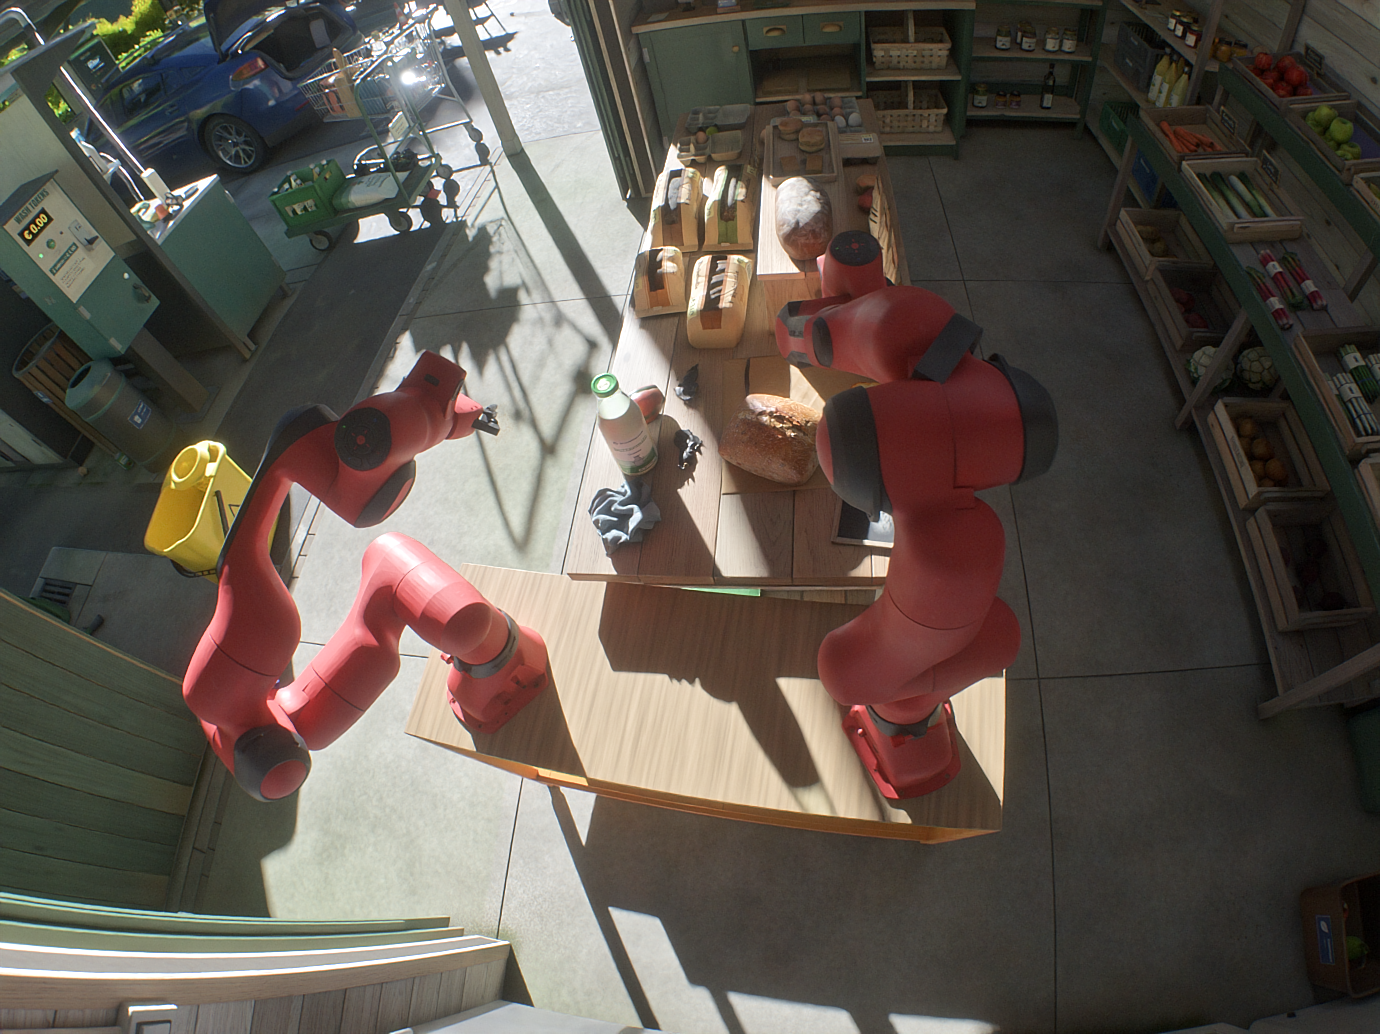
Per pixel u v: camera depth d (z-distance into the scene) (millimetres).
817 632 1146
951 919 1405
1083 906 1351
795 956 1418
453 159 4106
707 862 1586
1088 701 1644
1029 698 1684
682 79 2924
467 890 1609
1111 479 2010
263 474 687
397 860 1674
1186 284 2209
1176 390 2159
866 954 1393
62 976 431
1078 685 1674
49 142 1941
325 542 2382
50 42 1713
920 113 3039
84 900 1324
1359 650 1398
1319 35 1561
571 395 2589
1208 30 1789
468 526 2312
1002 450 517
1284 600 1466
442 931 1430
